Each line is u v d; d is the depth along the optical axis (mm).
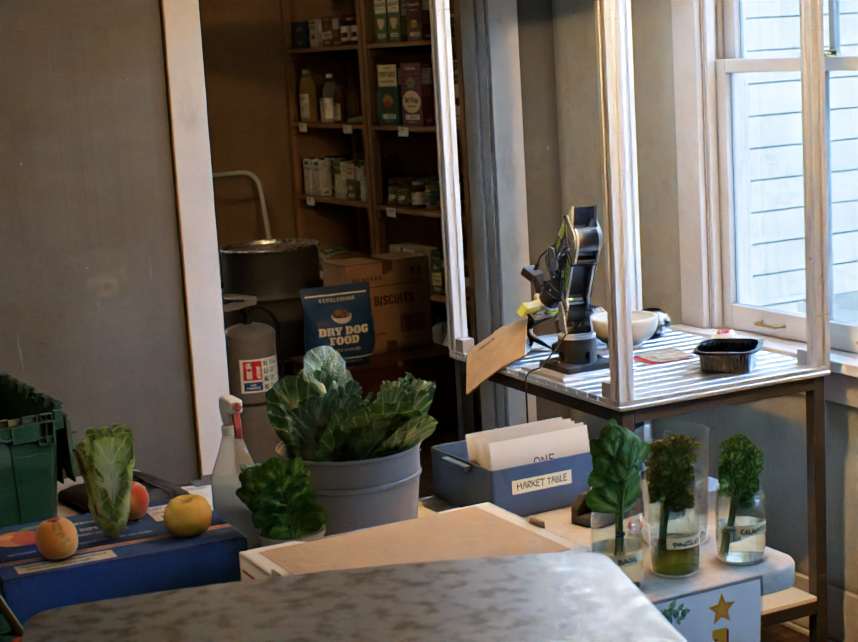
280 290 7431
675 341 4298
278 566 2511
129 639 1828
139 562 2629
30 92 4336
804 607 3945
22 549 2699
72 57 4378
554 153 5137
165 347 4606
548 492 3032
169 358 4616
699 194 4493
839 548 4192
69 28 4365
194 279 4601
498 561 2030
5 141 4321
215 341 4654
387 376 6709
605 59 3489
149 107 4497
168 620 1884
